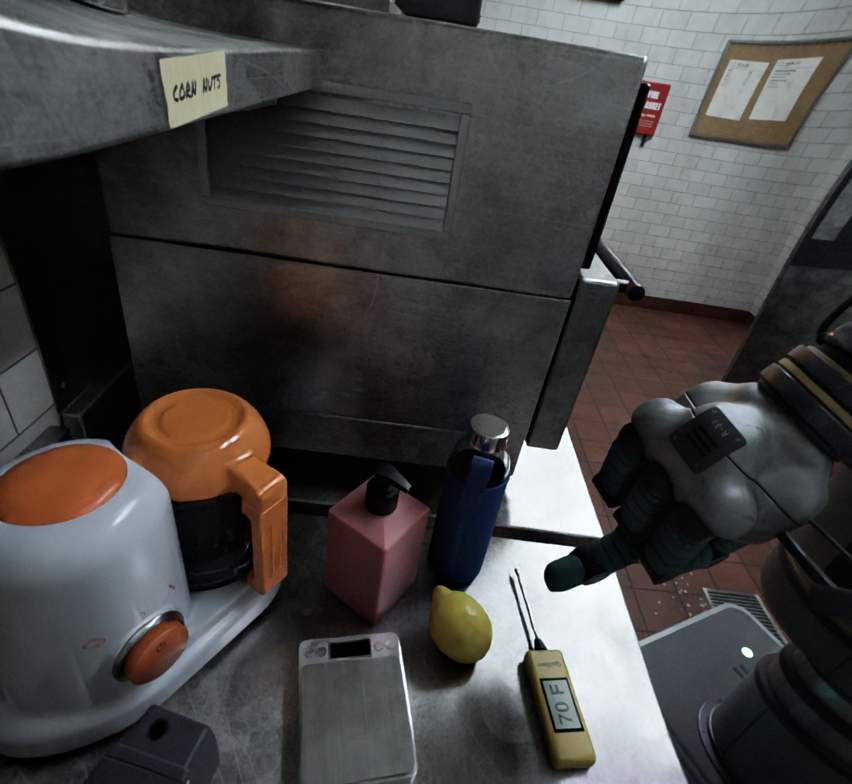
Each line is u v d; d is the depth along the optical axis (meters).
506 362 0.635
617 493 0.456
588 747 0.472
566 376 0.648
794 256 2.251
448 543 0.585
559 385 0.655
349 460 0.772
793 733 0.939
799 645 0.810
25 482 0.366
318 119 0.489
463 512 0.552
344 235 0.554
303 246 0.562
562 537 0.717
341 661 0.503
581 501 0.770
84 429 0.640
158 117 0.198
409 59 0.464
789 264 2.271
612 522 1.997
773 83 3.128
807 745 0.928
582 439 2.421
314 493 0.708
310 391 0.668
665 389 2.932
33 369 0.575
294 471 0.738
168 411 0.465
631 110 0.482
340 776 0.424
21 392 0.562
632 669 0.560
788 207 3.517
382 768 0.433
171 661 0.433
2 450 0.549
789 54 3.063
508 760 0.471
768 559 0.918
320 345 0.630
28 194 0.533
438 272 0.573
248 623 0.531
